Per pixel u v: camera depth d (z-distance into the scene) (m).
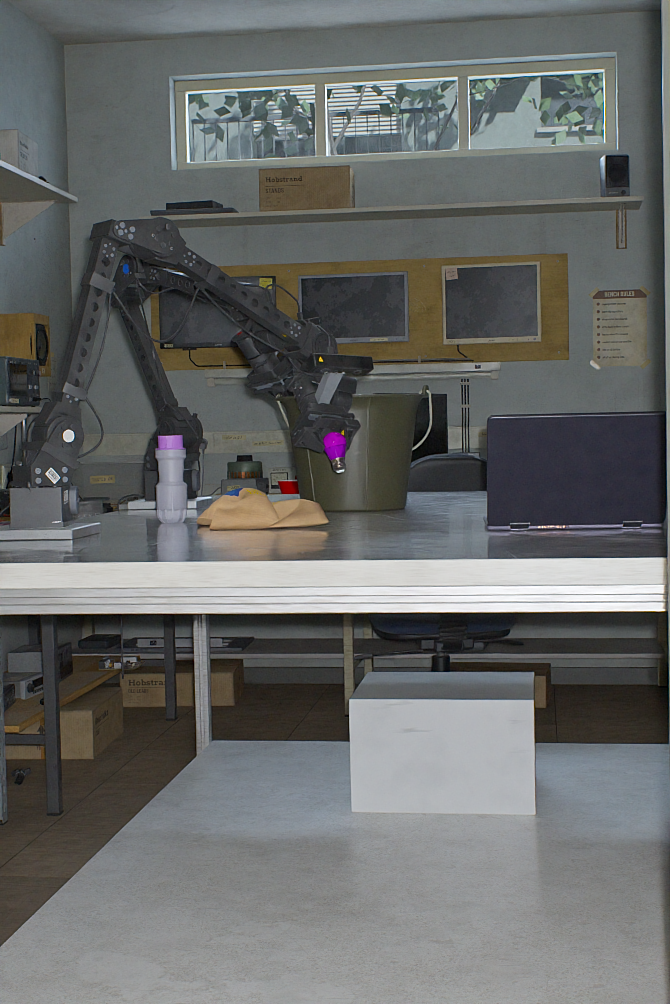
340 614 6.023
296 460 3.044
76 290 6.104
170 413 3.276
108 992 2.160
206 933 2.404
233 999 2.123
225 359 6.016
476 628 4.579
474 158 5.857
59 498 2.416
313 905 2.533
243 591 1.941
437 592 1.906
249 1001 2.115
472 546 2.081
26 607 1.982
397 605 1.914
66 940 2.385
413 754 3.115
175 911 2.517
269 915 2.486
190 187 6.018
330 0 5.506
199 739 3.864
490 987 2.148
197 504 3.241
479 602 1.900
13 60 5.465
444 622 4.497
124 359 6.092
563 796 3.234
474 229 5.871
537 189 5.830
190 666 5.740
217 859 2.816
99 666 5.033
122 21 5.728
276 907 2.527
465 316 5.731
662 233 5.774
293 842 2.921
